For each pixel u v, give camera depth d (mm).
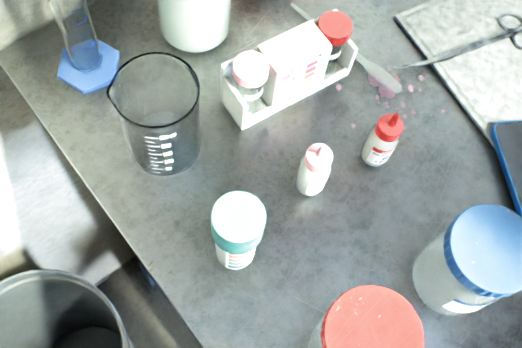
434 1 626
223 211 419
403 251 512
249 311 481
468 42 606
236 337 472
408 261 509
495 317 493
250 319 479
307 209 522
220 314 479
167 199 516
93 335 1304
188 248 500
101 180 519
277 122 556
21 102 681
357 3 623
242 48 588
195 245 501
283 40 510
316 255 505
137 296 1352
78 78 550
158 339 1316
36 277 964
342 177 537
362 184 536
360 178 538
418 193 536
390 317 390
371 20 614
